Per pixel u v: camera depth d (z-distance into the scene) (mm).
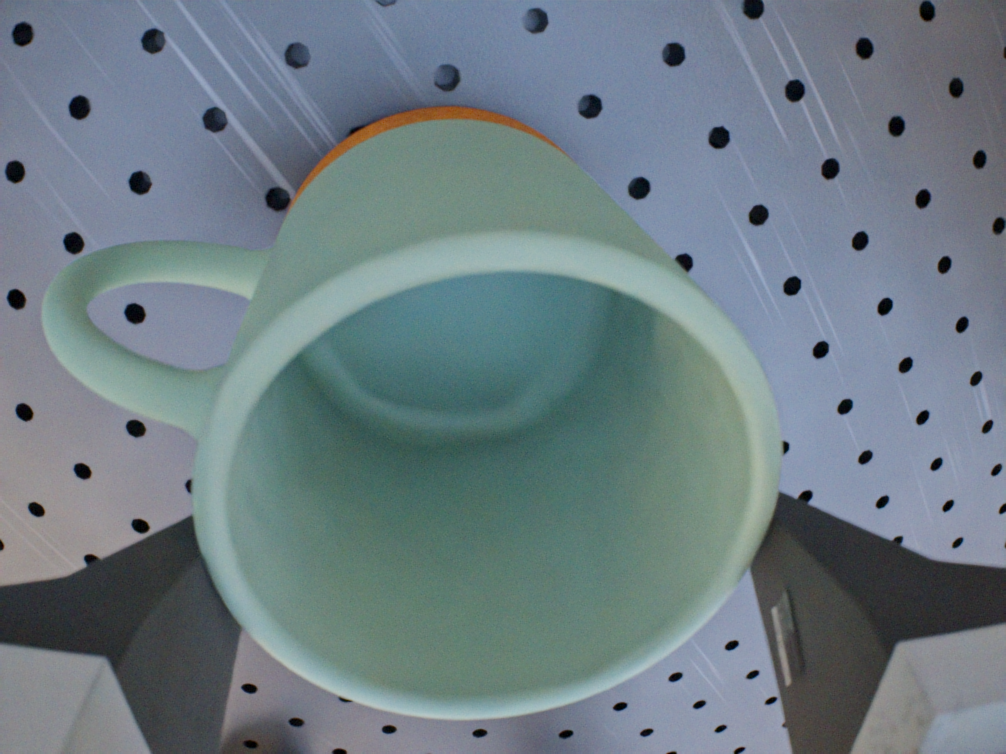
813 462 247
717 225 204
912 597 85
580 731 296
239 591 107
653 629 126
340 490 161
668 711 299
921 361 234
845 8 179
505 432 198
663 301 95
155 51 168
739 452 115
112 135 171
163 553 104
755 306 217
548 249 90
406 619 139
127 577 95
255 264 153
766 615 117
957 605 81
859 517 262
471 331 189
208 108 172
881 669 77
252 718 270
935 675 69
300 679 262
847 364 230
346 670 120
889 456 251
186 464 216
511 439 195
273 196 195
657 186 197
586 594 142
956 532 277
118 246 138
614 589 139
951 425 249
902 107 193
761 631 283
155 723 83
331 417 181
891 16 181
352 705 272
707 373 121
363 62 173
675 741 310
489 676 131
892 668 75
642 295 94
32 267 182
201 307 195
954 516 272
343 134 180
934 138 199
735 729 313
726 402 115
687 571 127
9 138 166
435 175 116
